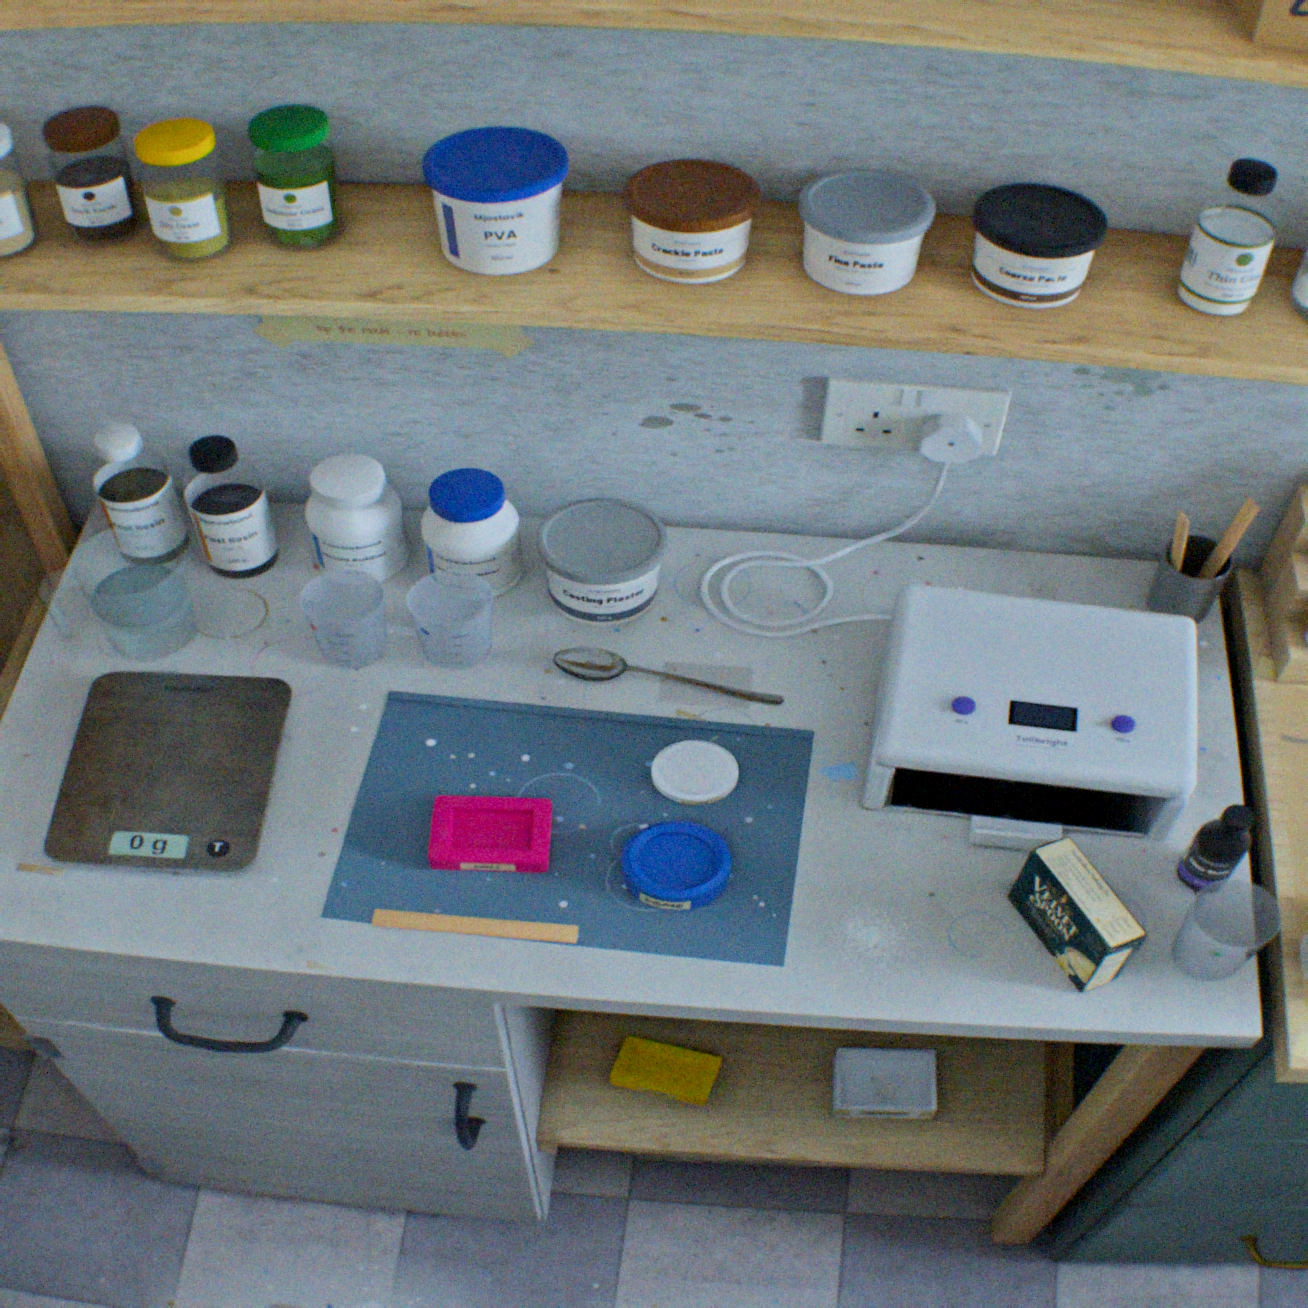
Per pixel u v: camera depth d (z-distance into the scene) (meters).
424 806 1.421
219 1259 2.000
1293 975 1.321
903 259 1.195
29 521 1.647
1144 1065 1.454
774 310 1.206
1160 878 1.381
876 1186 2.078
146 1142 1.851
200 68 1.218
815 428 1.521
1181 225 1.274
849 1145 1.796
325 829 1.407
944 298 1.219
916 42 0.943
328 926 1.348
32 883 1.368
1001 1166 1.778
